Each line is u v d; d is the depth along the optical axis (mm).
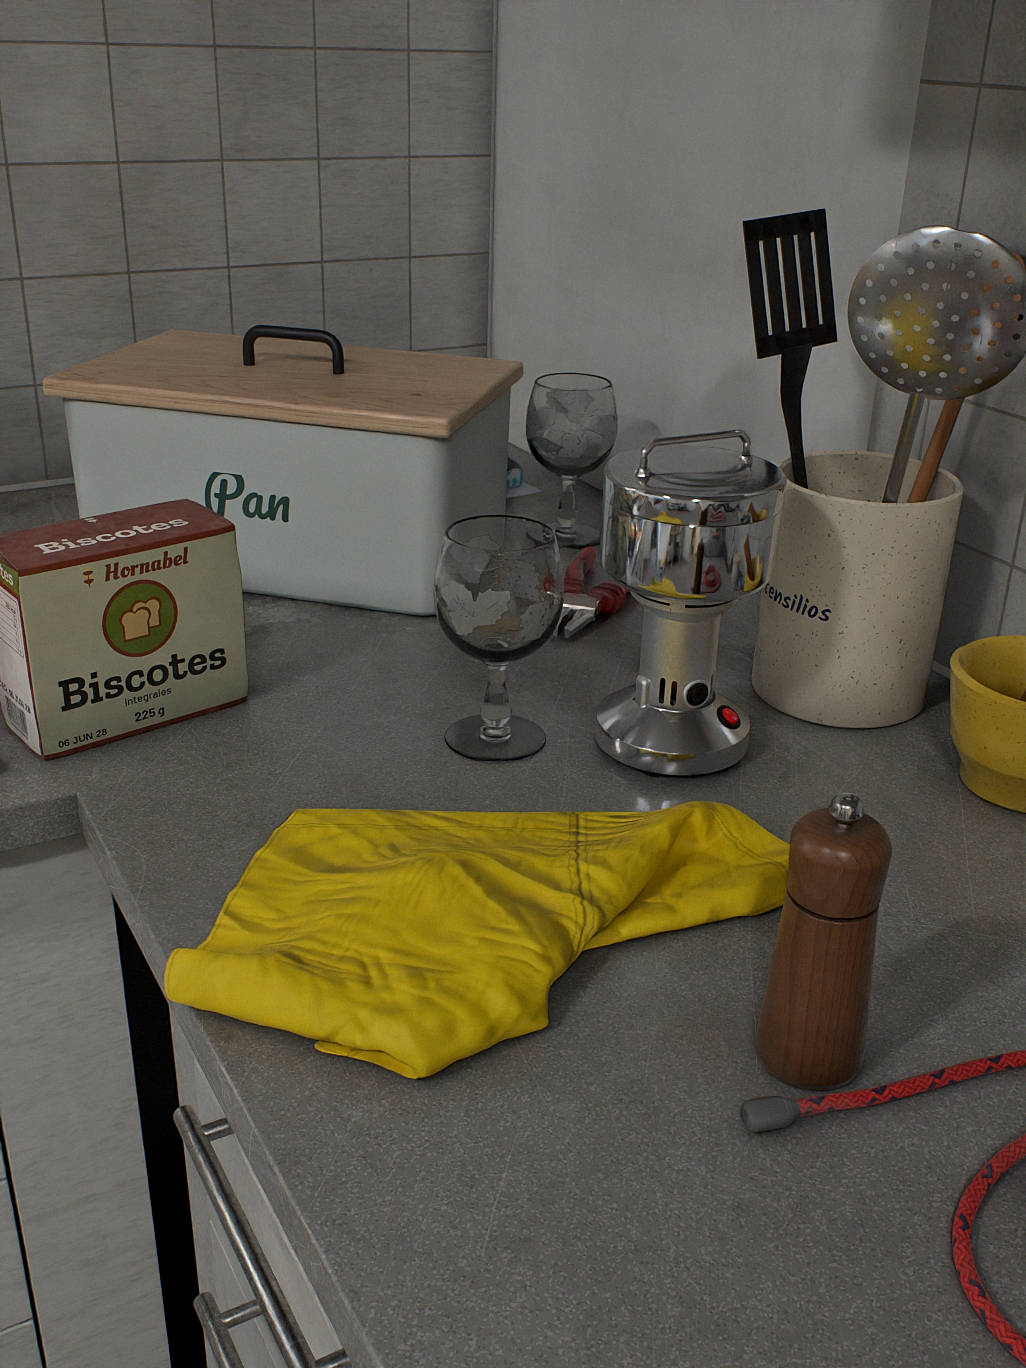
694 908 715
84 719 865
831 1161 575
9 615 830
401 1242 530
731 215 1141
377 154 1388
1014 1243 539
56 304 1293
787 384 927
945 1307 510
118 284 1313
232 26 1272
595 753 891
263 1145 574
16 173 1231
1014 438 919
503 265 1488
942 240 745
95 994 940
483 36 1394
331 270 1413
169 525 880
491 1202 549
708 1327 500
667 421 1278
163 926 709
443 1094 604
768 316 1126
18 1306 1016
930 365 787
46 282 1280
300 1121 587
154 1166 1741
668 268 1231
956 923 732
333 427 1030
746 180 1116
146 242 1311
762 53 1071
